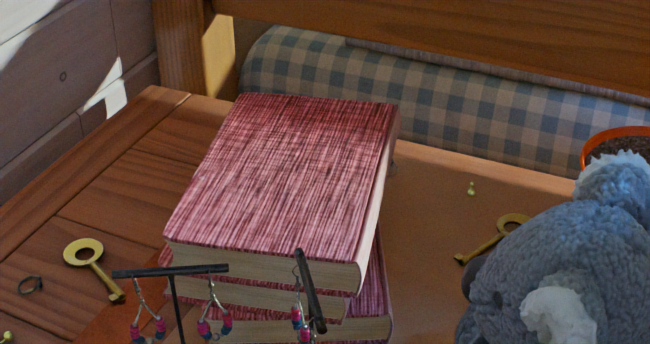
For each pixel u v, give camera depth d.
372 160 0.602
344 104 0.669
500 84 0.906
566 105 0.876
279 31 1.018
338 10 0.842
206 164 0.603
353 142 0.622
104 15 0.884
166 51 0.946
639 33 0.713
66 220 0.712
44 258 0.669
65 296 0.631
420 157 0.779
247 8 0.889
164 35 0.934
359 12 0.832
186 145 0.806
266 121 0.650
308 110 0.663
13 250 0.680
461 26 0.791
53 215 0.721
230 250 0.528
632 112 0.853
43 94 0.823
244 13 0.895
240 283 0.542
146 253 0.673
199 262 0.544
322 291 0.532
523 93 0.894
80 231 0.699
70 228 0.702
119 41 0.921
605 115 0.860
